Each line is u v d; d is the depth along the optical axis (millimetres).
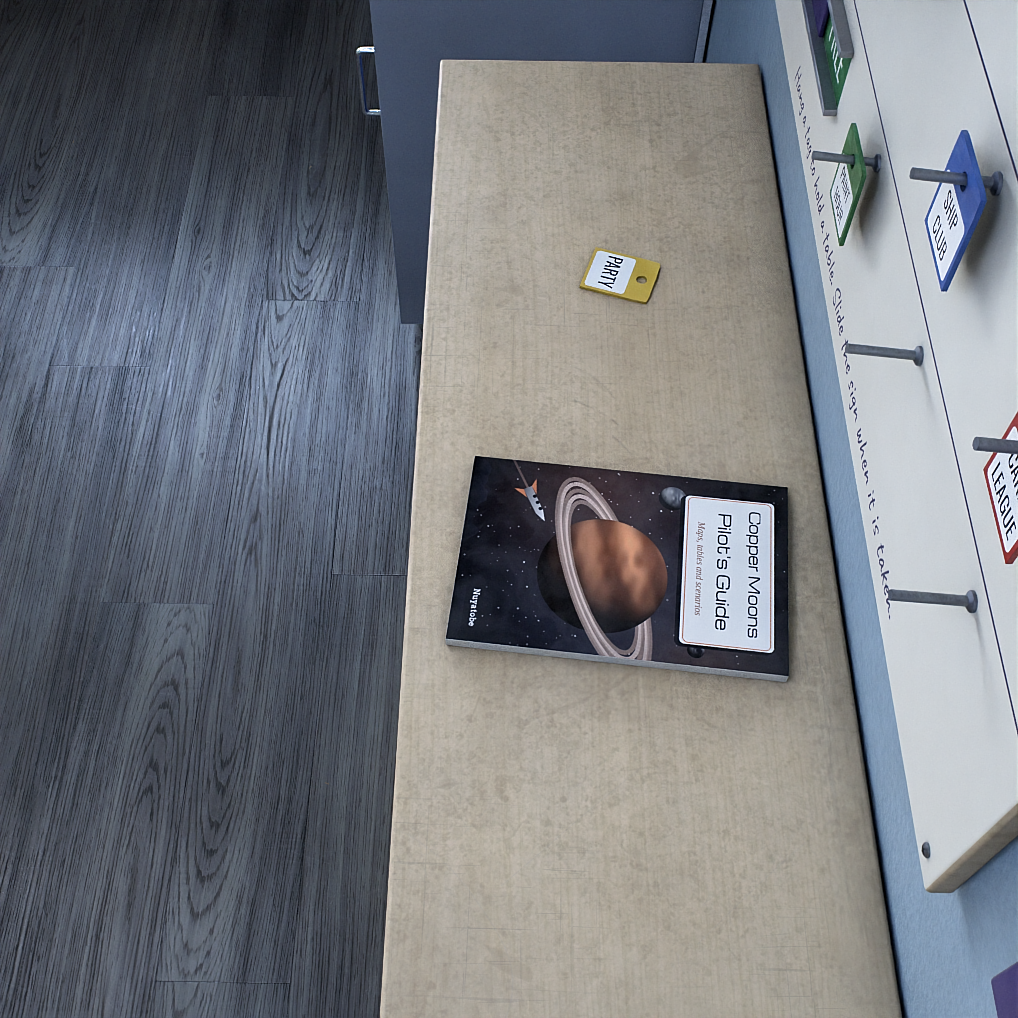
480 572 965
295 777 1822
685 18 1637
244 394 2203
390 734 1859
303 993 1660
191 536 2043
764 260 1160
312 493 2090
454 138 1248
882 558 802
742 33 1437
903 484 762
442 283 1142
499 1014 801
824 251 961
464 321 1117
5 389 2206
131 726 1863
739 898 842
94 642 1938
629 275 1145
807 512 1010
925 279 727
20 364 2237
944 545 689
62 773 1823
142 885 1736
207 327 2286
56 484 2097
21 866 1749
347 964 1680
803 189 1126
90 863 1752
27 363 2238
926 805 712
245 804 1799
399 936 827
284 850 1763
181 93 2636
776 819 871
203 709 1879
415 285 2078
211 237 2409
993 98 628
